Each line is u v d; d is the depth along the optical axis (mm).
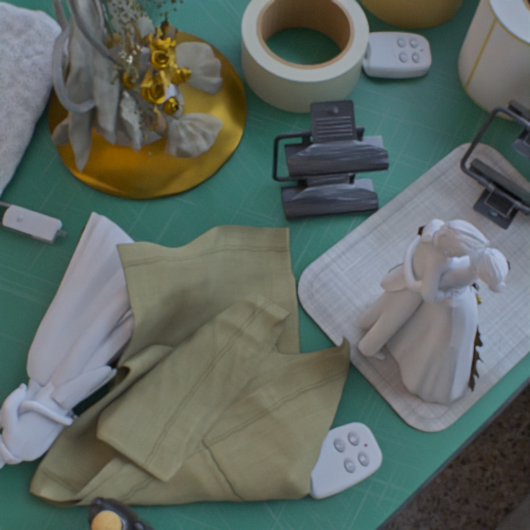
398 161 706
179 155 693
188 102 712
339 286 660
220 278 642
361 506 602
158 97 640
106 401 593
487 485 1403
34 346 596
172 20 747
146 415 596
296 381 618
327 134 631
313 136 630
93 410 588
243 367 620
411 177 702
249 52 683
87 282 598
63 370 576
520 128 725
